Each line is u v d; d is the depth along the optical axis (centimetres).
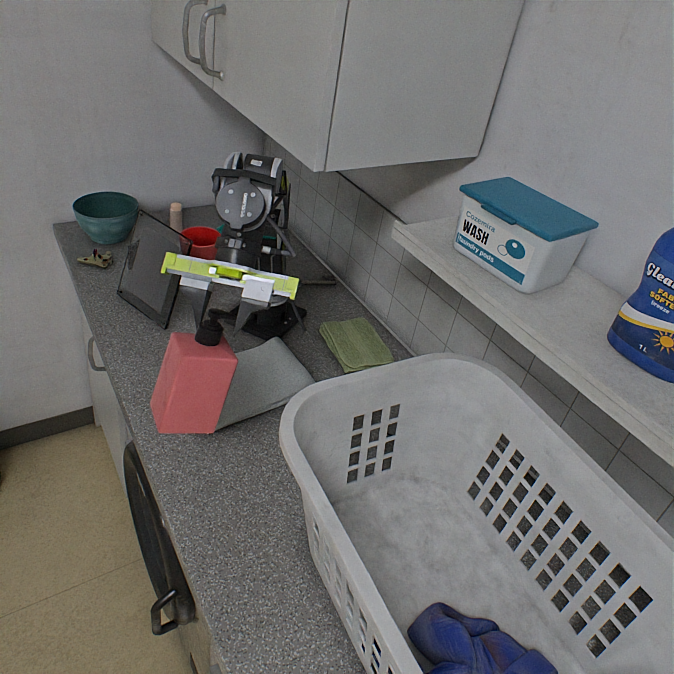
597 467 80.4
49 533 175.0
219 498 96.6
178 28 128.6
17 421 194.8
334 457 93.5
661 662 71.3
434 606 80.1
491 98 100.4
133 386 115.0
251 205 75.0
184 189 179.1
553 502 85.1
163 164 171.0
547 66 91.7
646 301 70.3
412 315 133.3
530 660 75.7
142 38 148.8
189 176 177.6
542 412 88.2
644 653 73.5
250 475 101.3
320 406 86.7
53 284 173.9
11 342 177.3
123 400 111.6
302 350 131.6
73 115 150.4
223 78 112.2
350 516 96.8
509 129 100.5
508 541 97.5
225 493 97.5
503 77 99.5
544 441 86.3
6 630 151.5
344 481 97.4
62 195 160.5
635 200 83.5
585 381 69.4
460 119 99.3
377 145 92.8
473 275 86.5
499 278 86.4
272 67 94.3
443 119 97.2
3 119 142.5
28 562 166.9
